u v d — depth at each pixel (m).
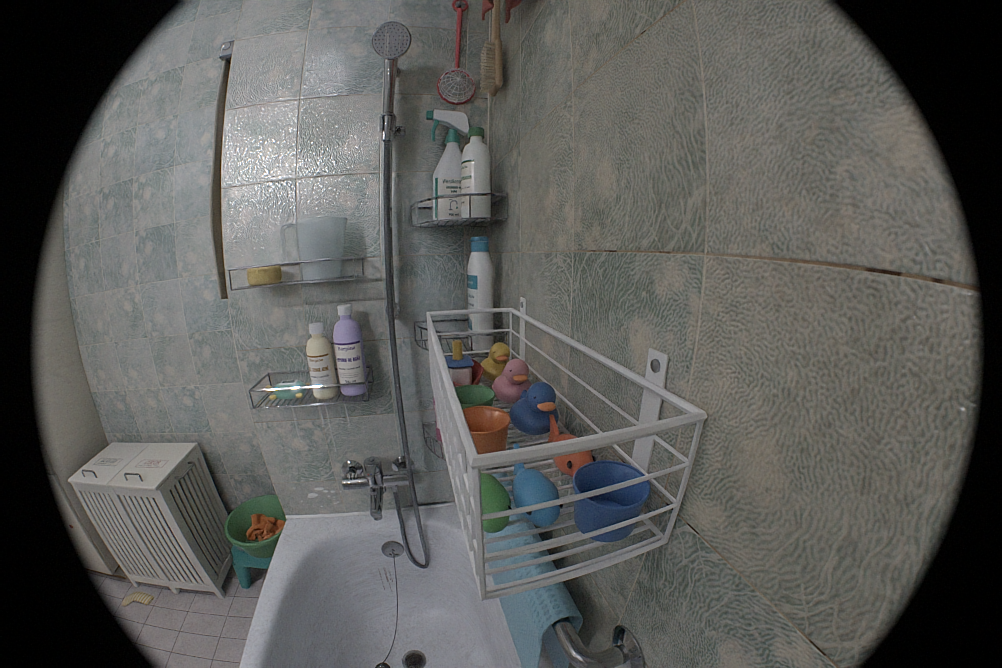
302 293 0.714
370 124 0.653
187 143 0.737
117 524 0.662
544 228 0.467
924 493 0.070
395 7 0.570
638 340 0.284
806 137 0.114
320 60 0.567
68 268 0.648
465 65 0.667
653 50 0.200
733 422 0.187
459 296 0.827
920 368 0.078
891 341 0.091
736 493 0.181
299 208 0.660
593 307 0.357
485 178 0.625
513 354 0.668
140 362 0.859
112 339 0.795
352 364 0.700
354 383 0.684
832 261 0.117
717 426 0.200
